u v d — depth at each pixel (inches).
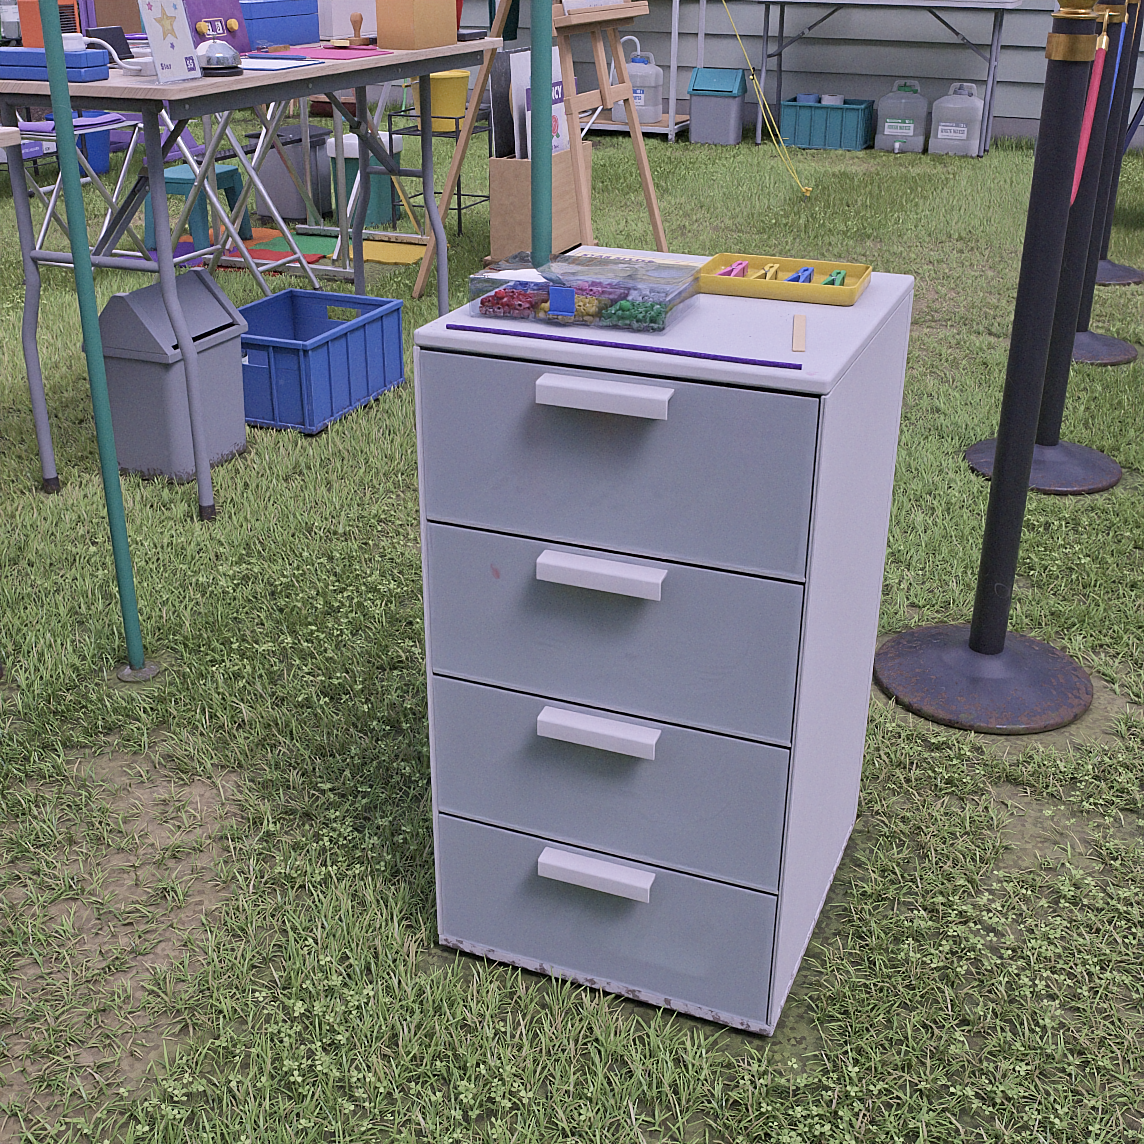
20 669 77.46
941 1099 49.16
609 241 183.06
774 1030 52.30
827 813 55.26
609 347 43.70
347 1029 52.21
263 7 107.81
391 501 100.59
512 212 164.55
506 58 163.22
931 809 65.41
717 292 50.05
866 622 56.58
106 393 70.27
